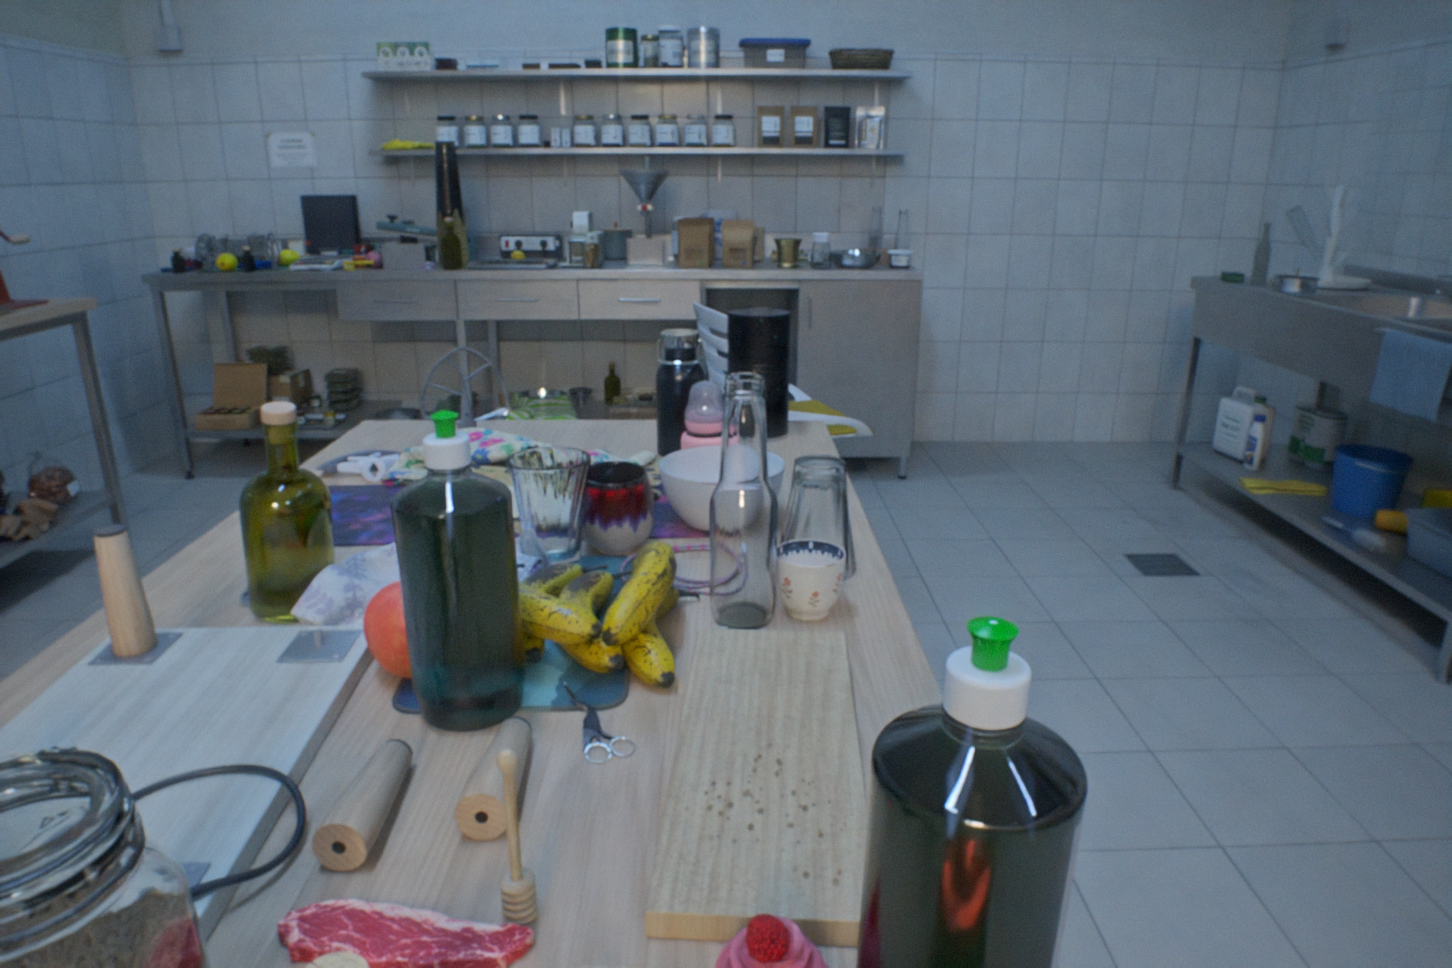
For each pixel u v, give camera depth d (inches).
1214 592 116.41
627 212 168.36
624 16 157.91
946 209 168.68
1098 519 141.58
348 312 149.21
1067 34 159.30
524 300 147.46
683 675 30.90
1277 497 127.46
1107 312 174.87
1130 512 144.56
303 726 26.55
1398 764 81.24
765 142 159.18
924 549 130.13
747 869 21.12
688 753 25.43
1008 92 162.33
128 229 160.57
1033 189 167.64
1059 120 163.87
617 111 162.95
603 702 29.03
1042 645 103.35
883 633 33.76
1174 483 154.83
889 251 150.19
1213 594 115.84
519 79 159.97
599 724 27.73
